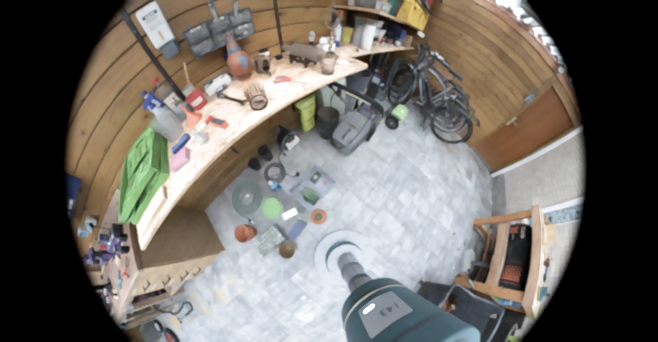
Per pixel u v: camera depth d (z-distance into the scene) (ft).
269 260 3.101
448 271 2.769
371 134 4.495
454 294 1.729
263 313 2.242
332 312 2.447
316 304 2.568
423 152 5.034
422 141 5.322
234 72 1.367
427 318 0.336
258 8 1.104
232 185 4.018
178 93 1.182
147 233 0.554
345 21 2.486
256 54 1.908
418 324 0.321
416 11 1.724
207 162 1.013
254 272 2.869
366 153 4.810
